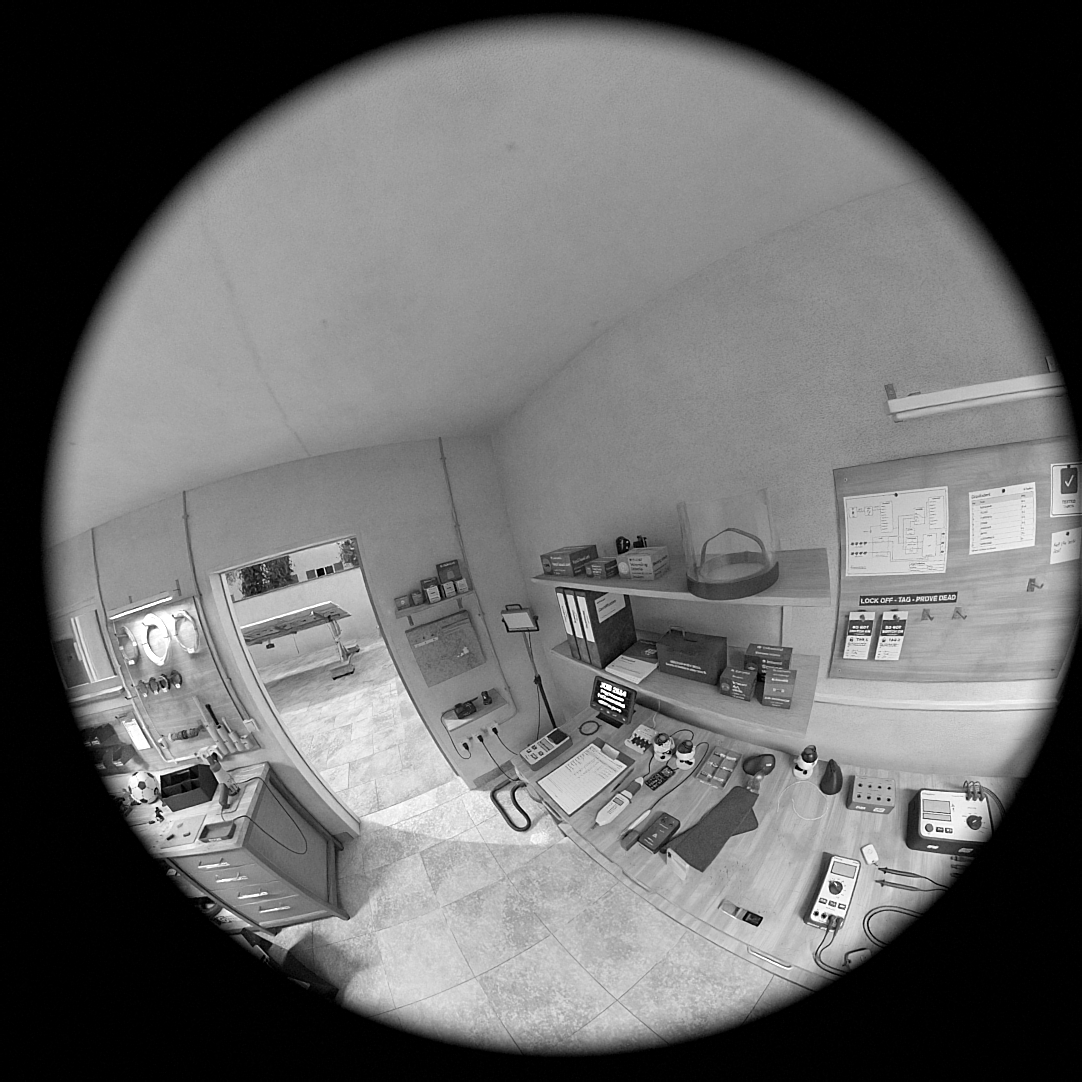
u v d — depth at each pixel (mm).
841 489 436
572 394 1095
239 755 490
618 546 944
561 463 1267
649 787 651
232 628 732
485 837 972
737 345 545
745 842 326
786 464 548
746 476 647
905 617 304
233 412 438
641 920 366
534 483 1488
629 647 963
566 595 926
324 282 287
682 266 510
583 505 1217
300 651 4417
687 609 901
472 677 1562
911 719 243
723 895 199
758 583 420
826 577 365
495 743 1579
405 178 150
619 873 593
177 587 462
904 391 241
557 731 1029
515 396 1294
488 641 1663
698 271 522
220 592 703
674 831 445
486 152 147
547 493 1413
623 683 770
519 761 907
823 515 494
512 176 212
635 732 928
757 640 697
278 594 4258
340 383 675
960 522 178
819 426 450
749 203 232
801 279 323
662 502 895
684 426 758
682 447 784
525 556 1772
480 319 656
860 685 410
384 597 1299
